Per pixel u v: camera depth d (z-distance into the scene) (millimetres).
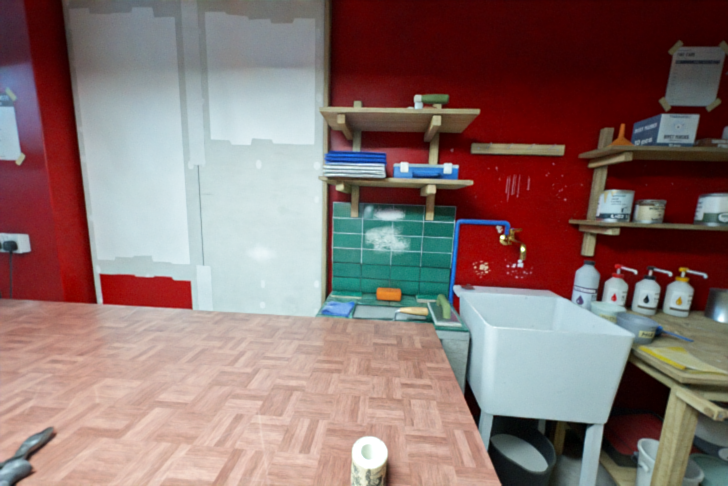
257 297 1419
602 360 880
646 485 977
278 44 1230
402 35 1235
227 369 619
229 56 1253
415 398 548
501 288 1344
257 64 1249
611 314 1054
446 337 1021
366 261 1379
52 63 1264
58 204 1314
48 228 1307
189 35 1252
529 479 989
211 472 383
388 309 1219
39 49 1216
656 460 867
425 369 649
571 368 894
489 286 1375
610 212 1130
